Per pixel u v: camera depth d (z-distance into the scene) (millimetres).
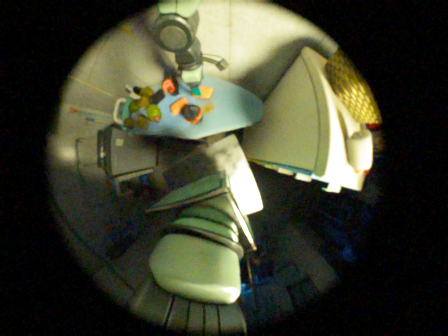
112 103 327
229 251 69
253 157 529
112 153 465
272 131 304
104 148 381
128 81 194
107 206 584
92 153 377
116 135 469
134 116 354
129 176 828
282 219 1161
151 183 1378
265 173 1098
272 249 982
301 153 141
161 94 275
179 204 118
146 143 949
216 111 294
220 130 317
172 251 51
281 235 1109
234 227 107
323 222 892
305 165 125
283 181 1068
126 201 744
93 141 364
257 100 261
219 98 283
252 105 269
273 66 137
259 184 1135
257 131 503
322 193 920
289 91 152
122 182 950
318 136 87
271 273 600
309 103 91
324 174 71
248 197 341
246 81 276
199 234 80
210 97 286
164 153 1273
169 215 122
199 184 195
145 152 968
